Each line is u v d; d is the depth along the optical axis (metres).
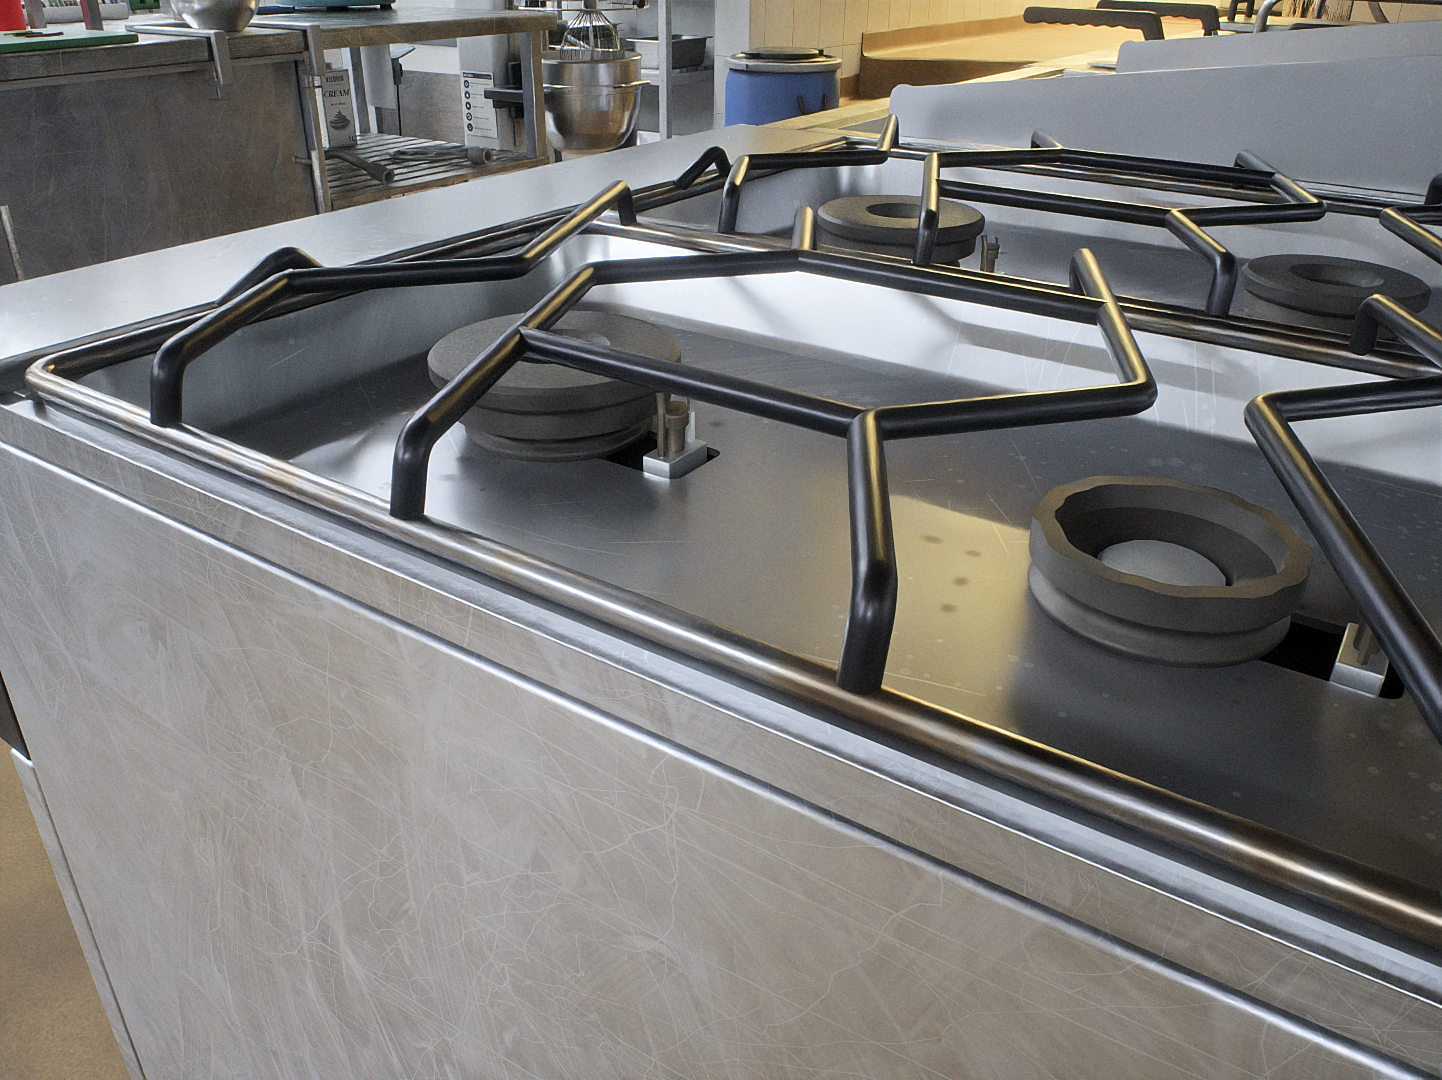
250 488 0.409
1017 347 0.619
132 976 0.707
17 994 1.266
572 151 3.286
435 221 0.736
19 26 2.185
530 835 0.376
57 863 0.705
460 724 0.374
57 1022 1.234
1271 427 0.366
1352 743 0.358
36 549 0.526
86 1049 1.205
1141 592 0.385
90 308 0.562
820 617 0.422
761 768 0.299
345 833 0.454
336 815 0.453
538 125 2.926
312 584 0.397
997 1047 0.290
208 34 2.094
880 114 1.231
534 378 0.523
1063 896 0.258
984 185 0.719
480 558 0.348
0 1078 1.171
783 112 3.661
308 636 0.410
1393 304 0.493
